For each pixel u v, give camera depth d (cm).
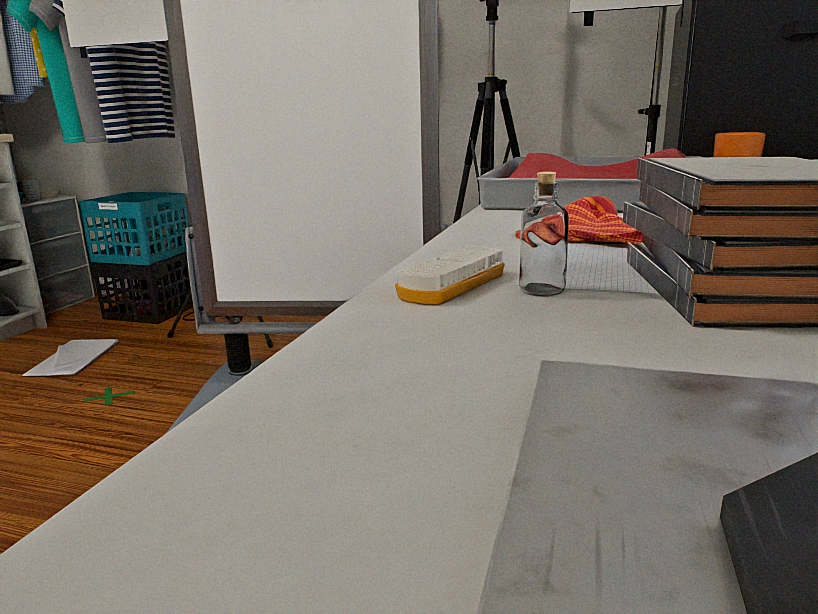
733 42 117.0
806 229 42.1
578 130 241.4
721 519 22.1
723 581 19.4
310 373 38.7
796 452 26.3
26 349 261.2
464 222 88.1
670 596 18.9
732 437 27.6
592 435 28.1
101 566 22.6
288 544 23.5
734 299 43.8
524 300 52.1
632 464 25.8
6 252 279.5
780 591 17.7
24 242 274.4
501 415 32.8
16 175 333.1
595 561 20.4
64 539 24.1
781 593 17.7
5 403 211.9
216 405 34.8
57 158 322.0
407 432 31.3
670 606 18.5
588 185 92.0
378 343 43.4
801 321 44.2
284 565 22.4
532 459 26.4
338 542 23.5
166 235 298.7
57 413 203.7
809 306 43.8
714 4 116.1
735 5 115.2
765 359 38.9
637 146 236.8
